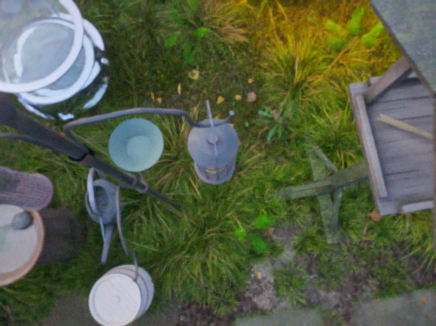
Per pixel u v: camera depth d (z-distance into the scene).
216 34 2.066
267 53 2.117
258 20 2.158
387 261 1.906
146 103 1.901
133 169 1.017
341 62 2.033
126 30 2.065
